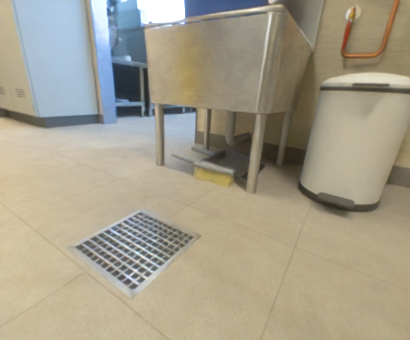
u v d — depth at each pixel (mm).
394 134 560
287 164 1050
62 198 611
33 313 304
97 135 1399
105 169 842
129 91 2514
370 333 307
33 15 1315
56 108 1534
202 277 381
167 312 317
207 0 693
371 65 815
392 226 577
